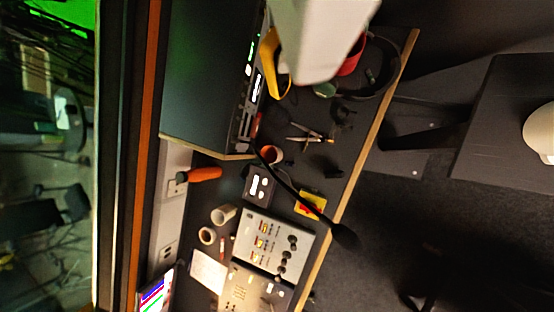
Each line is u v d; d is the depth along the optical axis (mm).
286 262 544
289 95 555
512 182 356
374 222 1150
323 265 1331
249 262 643
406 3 443
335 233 186
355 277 1246
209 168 631
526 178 348
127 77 461
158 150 571
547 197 834
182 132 447
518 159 349
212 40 376
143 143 505
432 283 1065
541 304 758
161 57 483
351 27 87
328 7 75
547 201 836
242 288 671
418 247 1070
